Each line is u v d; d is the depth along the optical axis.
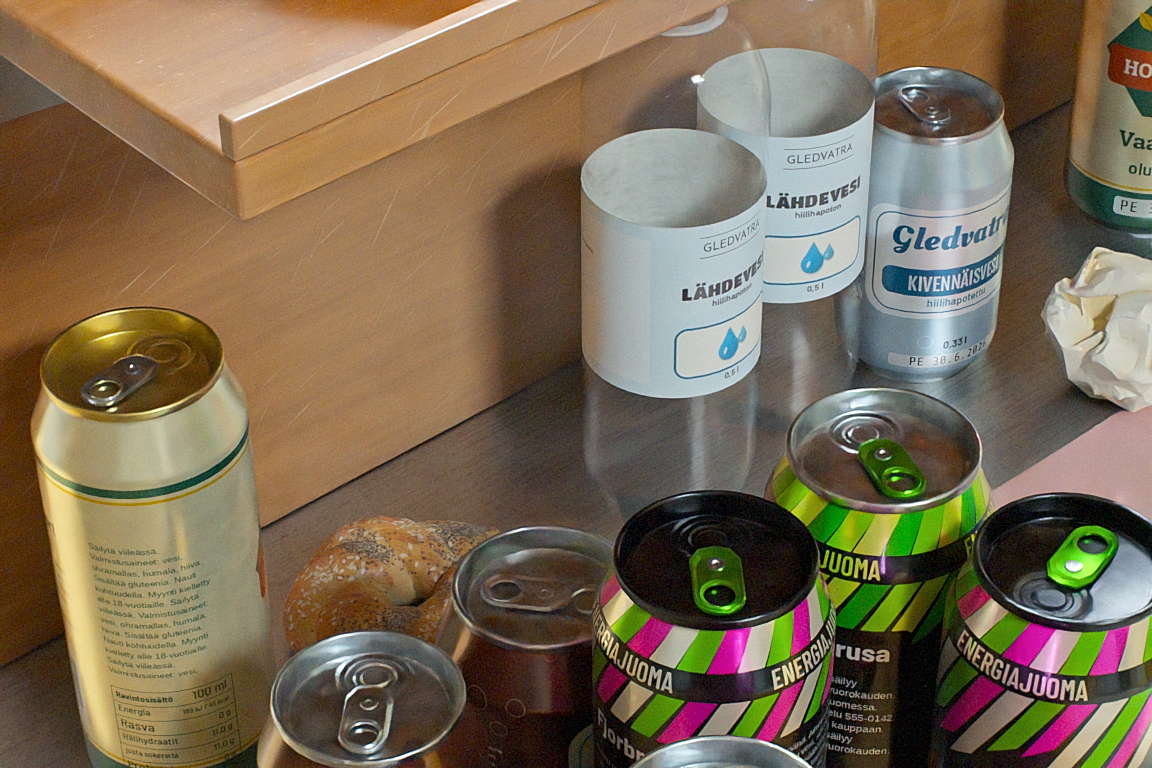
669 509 0.719
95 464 0.762
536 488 0.993
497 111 0.957
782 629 0.686
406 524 0.935
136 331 0.797
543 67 0.598
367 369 0.973
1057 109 1.214
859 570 0.723
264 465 0.958
